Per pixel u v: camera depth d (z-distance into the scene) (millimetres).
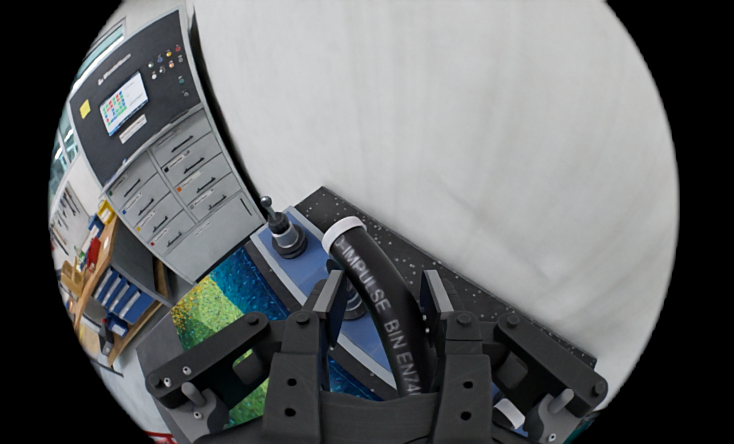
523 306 216
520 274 197
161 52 421
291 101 339
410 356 71
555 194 123
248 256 328
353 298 186
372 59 179
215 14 320
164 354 167
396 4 117
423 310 90
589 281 112
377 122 234
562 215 124
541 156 119
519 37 76
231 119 827
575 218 113
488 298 244
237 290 282
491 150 154
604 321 88
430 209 260
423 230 297
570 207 114
